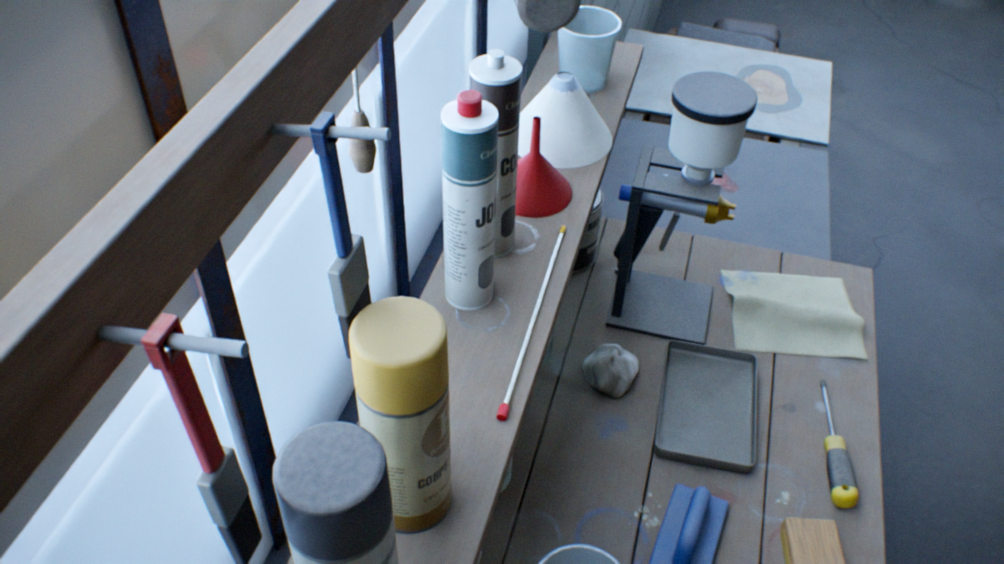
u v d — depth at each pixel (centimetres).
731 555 106.1
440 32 103.4
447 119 73.1
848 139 334.1
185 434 63.9
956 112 351.2
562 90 102.9
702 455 116.3
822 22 403.0
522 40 148.7
